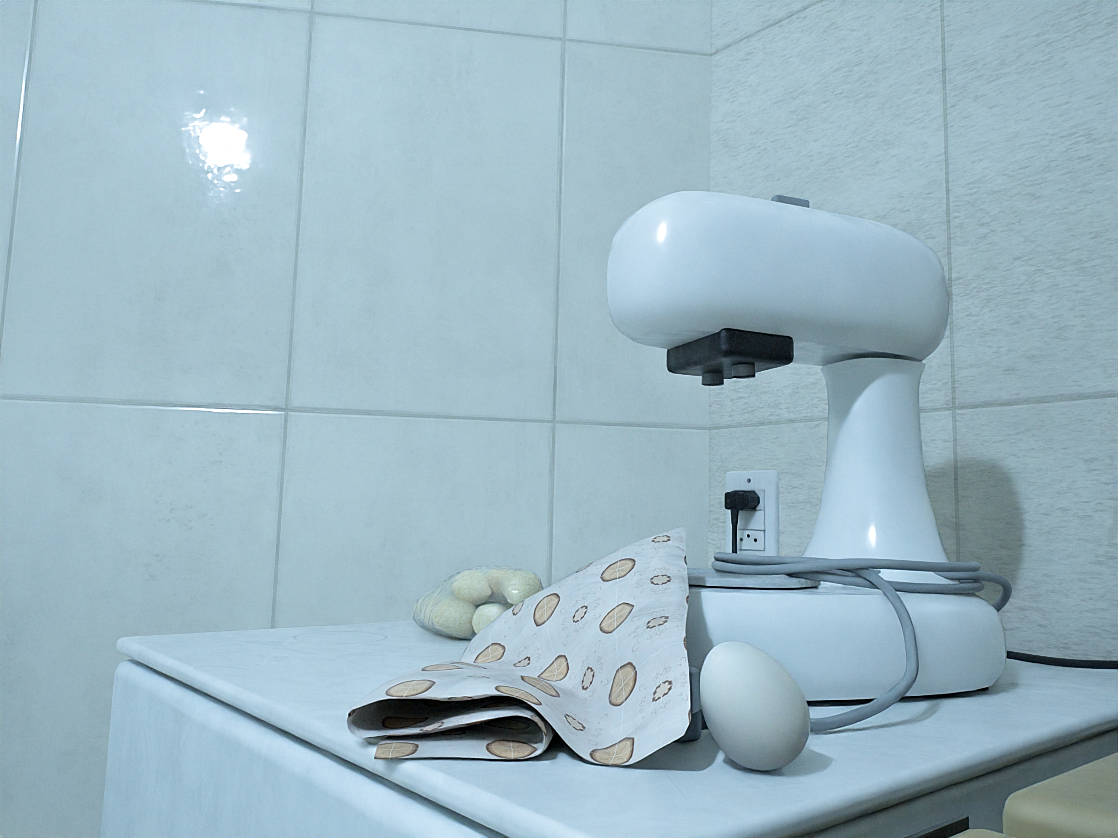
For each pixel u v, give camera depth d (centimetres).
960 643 53.9
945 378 91.7
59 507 102.6
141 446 104.7
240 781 49.1
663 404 114.8
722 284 58.1
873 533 62.7
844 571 60.5
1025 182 87.5
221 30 112.0
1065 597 81.0
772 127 112.2
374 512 107.8
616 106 118.7
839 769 37.6
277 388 107.8
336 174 112.0
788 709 35.7
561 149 116.9
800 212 62.1
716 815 31.1
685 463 114.3
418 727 40.3
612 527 111.9
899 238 64.8
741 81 116.9
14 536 101.5
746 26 117.2
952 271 92.3
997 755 42.3
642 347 115.3
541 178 116.0
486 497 110.0
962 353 90.6
